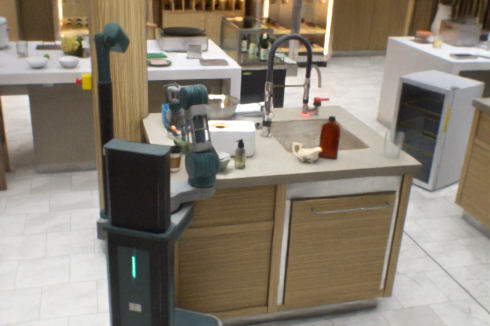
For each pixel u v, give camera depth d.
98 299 3.063
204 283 2.695
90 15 2.909
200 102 2.159
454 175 4.613
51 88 4.266
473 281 3.359
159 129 3.007
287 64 4.705
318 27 8.446
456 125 4.364
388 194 2.738
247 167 2.582
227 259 2.674
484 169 3.771
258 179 2.506
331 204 2.675
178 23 7.877
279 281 2.801
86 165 4.601
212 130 2.620
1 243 3.547
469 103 4.368
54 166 4.536
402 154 2.806
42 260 3.390
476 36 5.423
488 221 3.768
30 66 3.997
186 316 2.576
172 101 2.311
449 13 7.204
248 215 2.608
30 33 7.786
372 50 9.214
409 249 3.669
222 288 2.734
